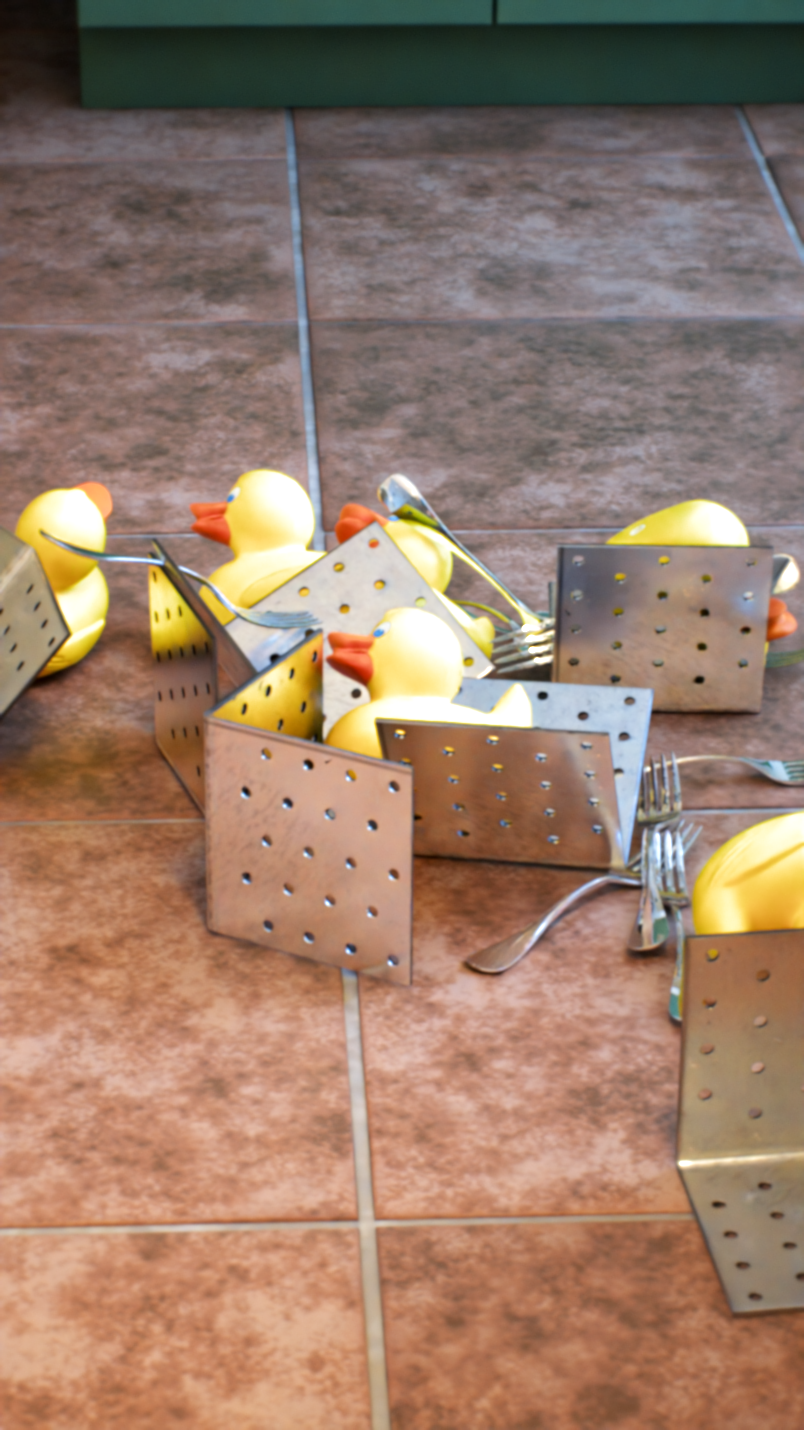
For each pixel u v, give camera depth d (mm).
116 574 1906
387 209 2447
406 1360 1295
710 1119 1399
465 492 2009
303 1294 1331
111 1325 1313
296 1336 1308
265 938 1554
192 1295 1330
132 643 1831
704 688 1752
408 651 1611
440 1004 1516
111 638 1836
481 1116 1440
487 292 2301
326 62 2642
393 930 1518
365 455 2056
